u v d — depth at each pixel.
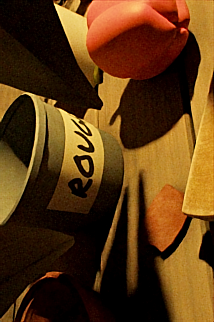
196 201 0.194
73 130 0.277
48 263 0.097
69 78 0.085
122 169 0.302
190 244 0.224
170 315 0.223
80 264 0.325
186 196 0.201
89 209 0.286
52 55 0.075
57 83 0.088
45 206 0.261
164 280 0.235
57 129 0.264
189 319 0.210
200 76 0.255
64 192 0.264
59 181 0.258
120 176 0.299
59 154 0.258
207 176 0.191
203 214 0.189
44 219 0.272
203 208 0.189
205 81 0.250
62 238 0.111
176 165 0.253
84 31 0.365
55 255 0.101
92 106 0.110
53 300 0.298
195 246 0.220
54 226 0.288
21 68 0.081
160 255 0.243
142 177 0.281
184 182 0.242
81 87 0.093
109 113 0.350
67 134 0.269
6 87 0.528
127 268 0.269
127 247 0.275
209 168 0.191
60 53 0.078
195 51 0.266
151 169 0.275
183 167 0.246
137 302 0.251
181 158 0.250
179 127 0.260
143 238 0.250
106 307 0.246
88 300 0.228
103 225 0.310
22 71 0.084
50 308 0.302
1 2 0.055
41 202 0.257
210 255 0.213
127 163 0.303
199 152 0.200
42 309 0.301
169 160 0.260
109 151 0.298
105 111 0.357
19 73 0.087
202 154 0.197
